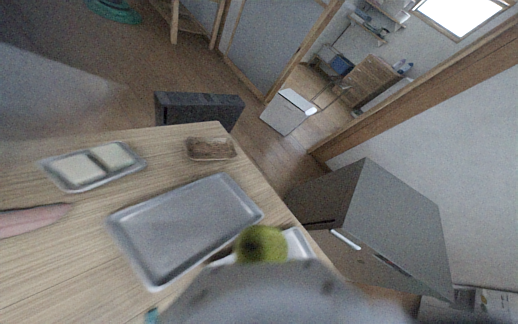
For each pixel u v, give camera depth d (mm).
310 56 3728
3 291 272
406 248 764
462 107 1124
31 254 304
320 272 123
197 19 2671
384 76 2948
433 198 1427
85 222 355
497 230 1233
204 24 2601
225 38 2403
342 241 749
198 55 2394
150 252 366
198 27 2391
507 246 1229
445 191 1354
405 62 3002
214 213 464
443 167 1306
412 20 2758
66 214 350
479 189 1216
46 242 318
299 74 3471
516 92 964
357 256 812
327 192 1058
